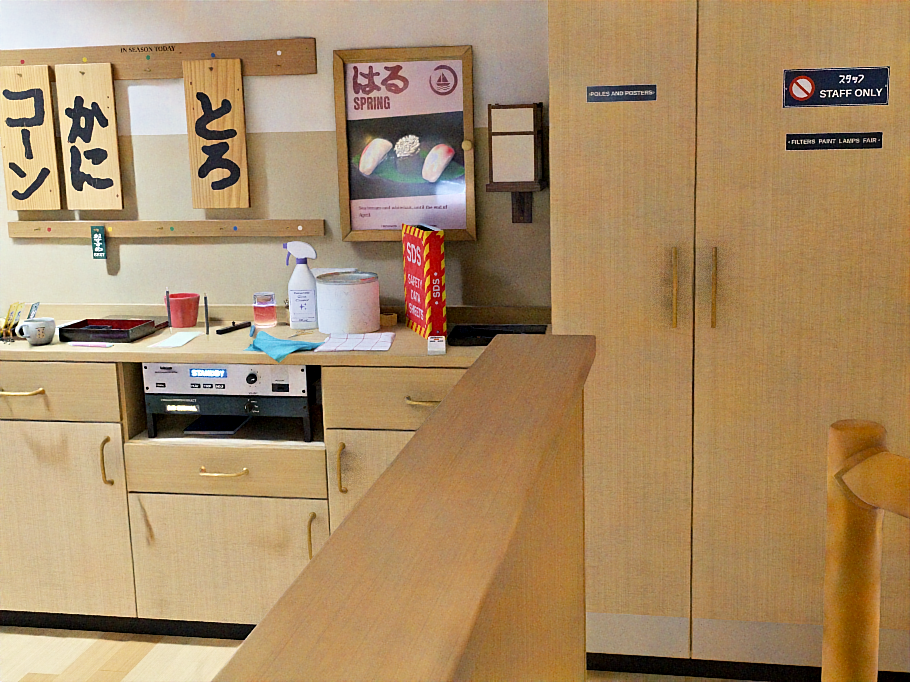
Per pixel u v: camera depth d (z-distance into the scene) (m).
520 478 0.828
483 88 3.569
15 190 3.882
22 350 3.474
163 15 3.712
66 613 3.698
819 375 3.008
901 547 3.053
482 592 0.641
